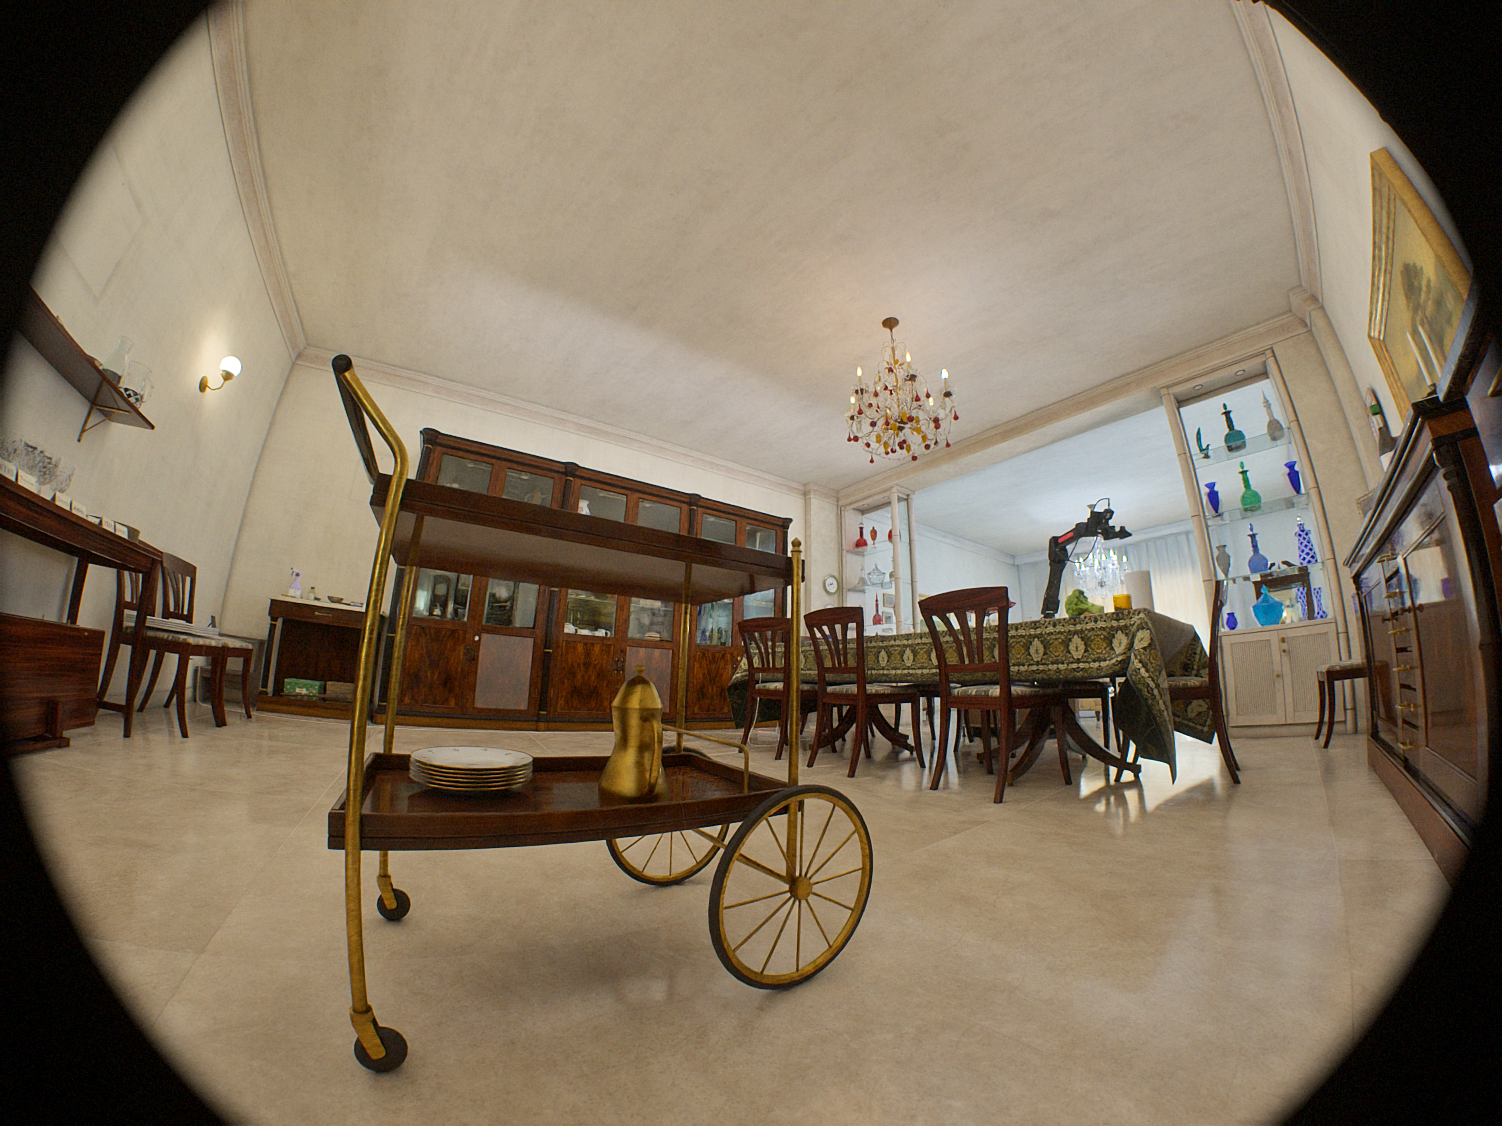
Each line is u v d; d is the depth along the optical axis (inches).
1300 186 60.58
